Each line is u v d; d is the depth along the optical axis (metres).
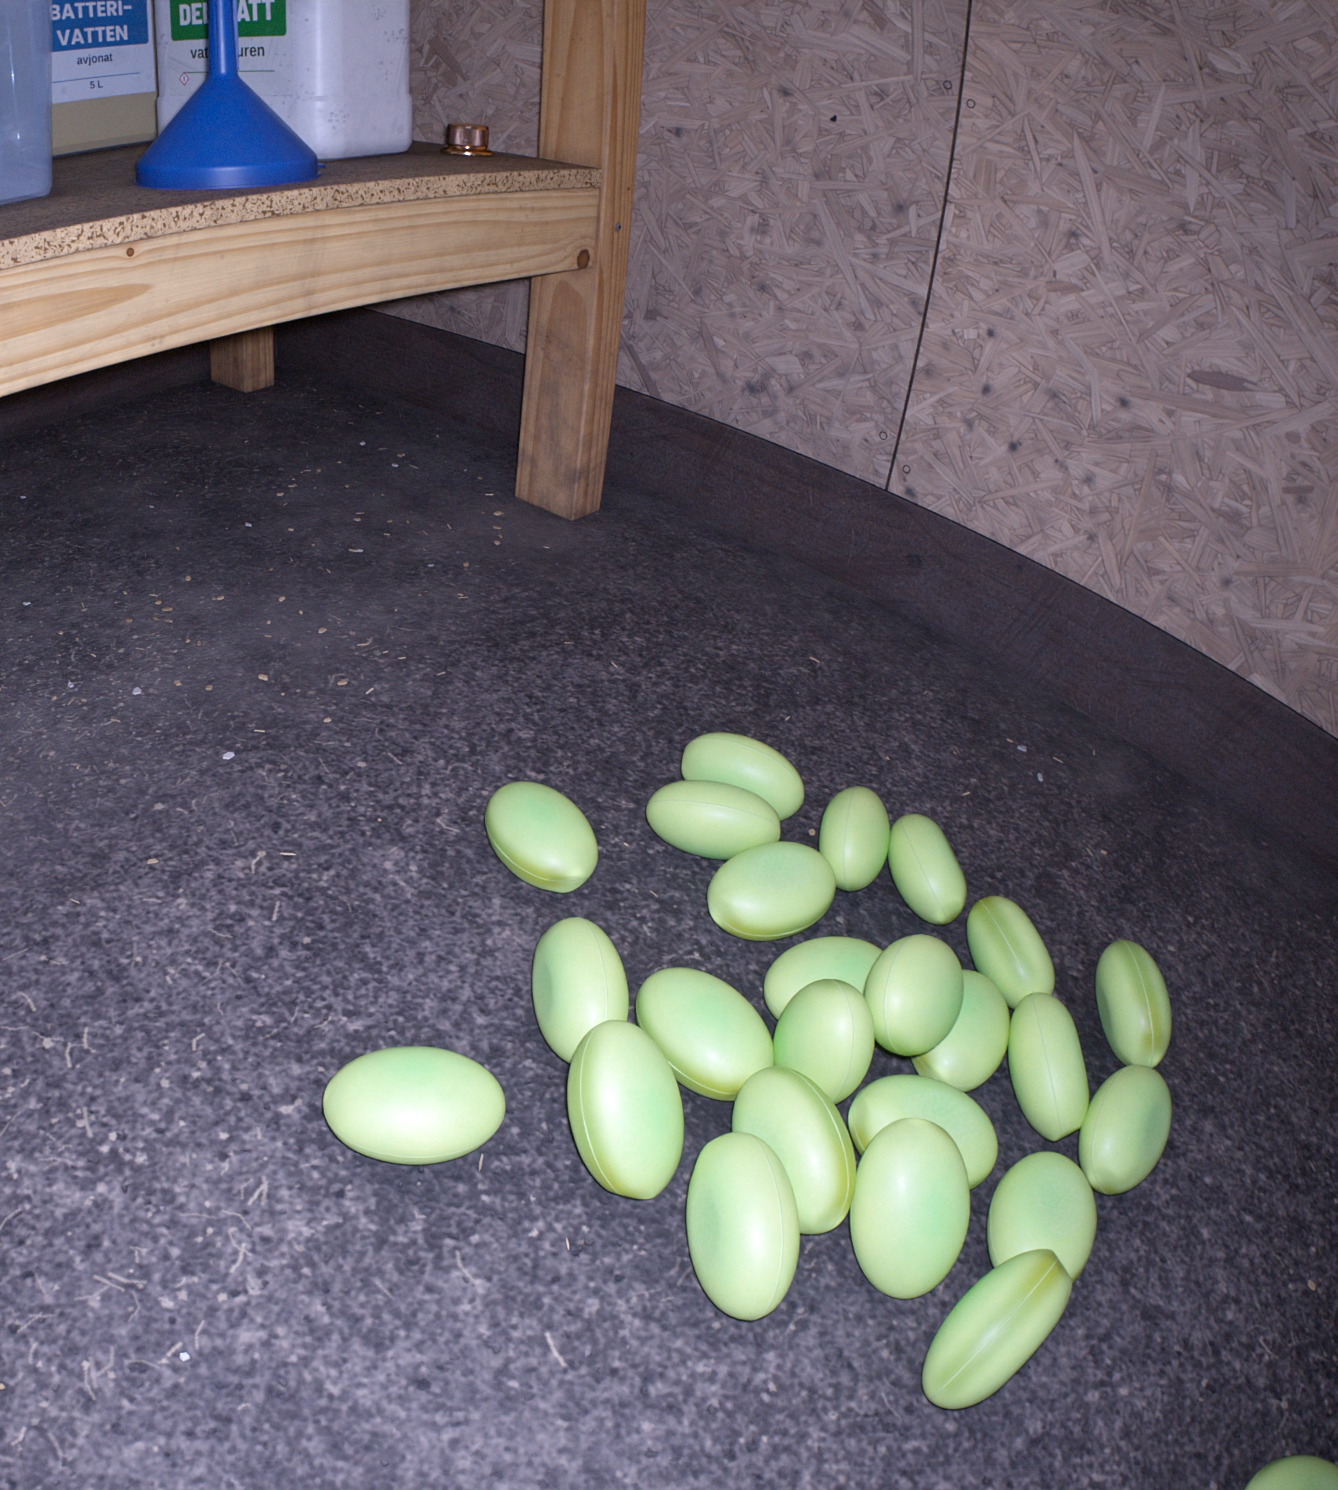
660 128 0.763
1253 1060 0.461
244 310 0.600
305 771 0.668
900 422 0.741
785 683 0.739
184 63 0.695
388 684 0.738
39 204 0.574
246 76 0.669
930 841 0.536
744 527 0.914
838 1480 0.339
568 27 0.665
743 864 0.544
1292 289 0.431
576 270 0.790
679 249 0.817
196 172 0.578
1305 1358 0.326
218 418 1.143
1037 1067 0.429
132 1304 0.415
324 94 0.649
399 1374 0.390
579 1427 0.369
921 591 0.797
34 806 0.649
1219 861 0.586
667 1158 0.425
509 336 1.015
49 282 0.512
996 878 0.583
